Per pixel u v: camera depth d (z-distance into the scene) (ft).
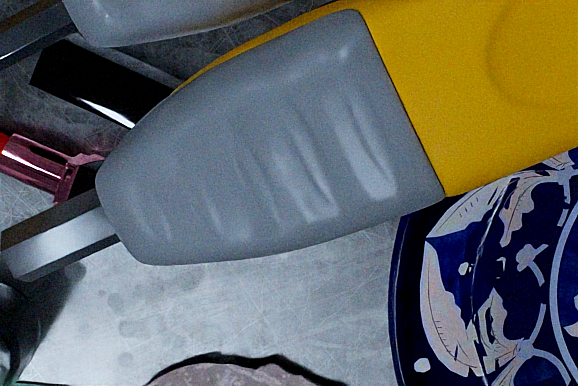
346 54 0.538
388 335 1.541
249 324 1.552
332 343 1.551
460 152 0.544
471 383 1.435
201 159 0.573
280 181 0.566
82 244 0.644
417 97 0.537
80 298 1.562
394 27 0.532
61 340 1.582
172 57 1.457
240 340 1.560
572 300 1.465
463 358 1.425
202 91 0.573
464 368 1.429
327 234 0.576
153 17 0.633
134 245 0.613
